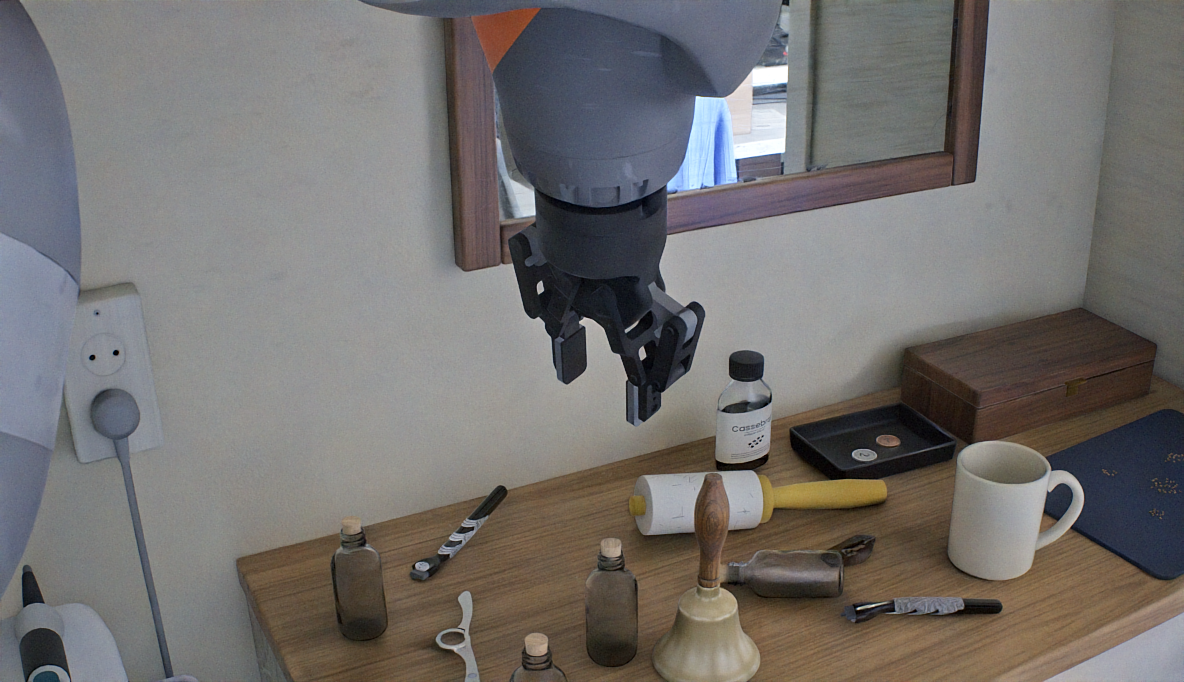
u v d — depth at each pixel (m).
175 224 0.975
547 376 1.191
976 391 1.251
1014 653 0.962
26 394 0.218
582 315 0.782
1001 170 1.371
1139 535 1.102
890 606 1.001
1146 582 1.042
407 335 1.107
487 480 1.202
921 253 1.358
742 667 0.942
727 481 1.112
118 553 1.050
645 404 0.791
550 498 1.195
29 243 0.215
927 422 1.279
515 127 0.659
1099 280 1.487
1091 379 1.318
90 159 0.924
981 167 1.355
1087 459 1.234
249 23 0.945
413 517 1.165
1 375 0.209
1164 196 1.369
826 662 0.961
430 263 1.093
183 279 0.994
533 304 0.809
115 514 1.037
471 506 1.182
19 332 0.214
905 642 0.981
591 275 0.716
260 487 1.093
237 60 0.951
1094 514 1.138
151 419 0.992
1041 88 1.357
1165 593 1.025
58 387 0.237
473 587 1.061
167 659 1.054
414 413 1.139
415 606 1.036
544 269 0.805
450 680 0.947
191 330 1.013
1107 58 1.391
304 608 1.032
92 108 0.911
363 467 1.134
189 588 1.094
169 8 0.911
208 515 1.078
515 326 1.155
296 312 1.051
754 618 1.016
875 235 1.317
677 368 0.766
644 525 1.105
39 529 1.008
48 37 0.876
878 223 1.313
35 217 0.216
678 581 1.067
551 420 1.211
